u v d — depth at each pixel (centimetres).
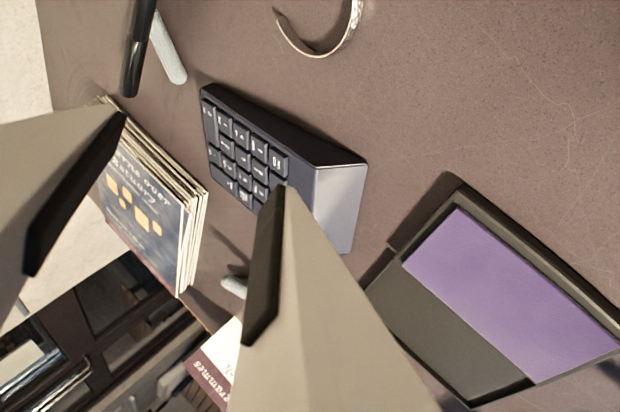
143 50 27.5
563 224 17.3
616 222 15.7
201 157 34.4
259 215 8.4
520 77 15.4
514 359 21.5
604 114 14.1
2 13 41.7
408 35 17.4
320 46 20.6
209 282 48.8
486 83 16.4
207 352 47.4
